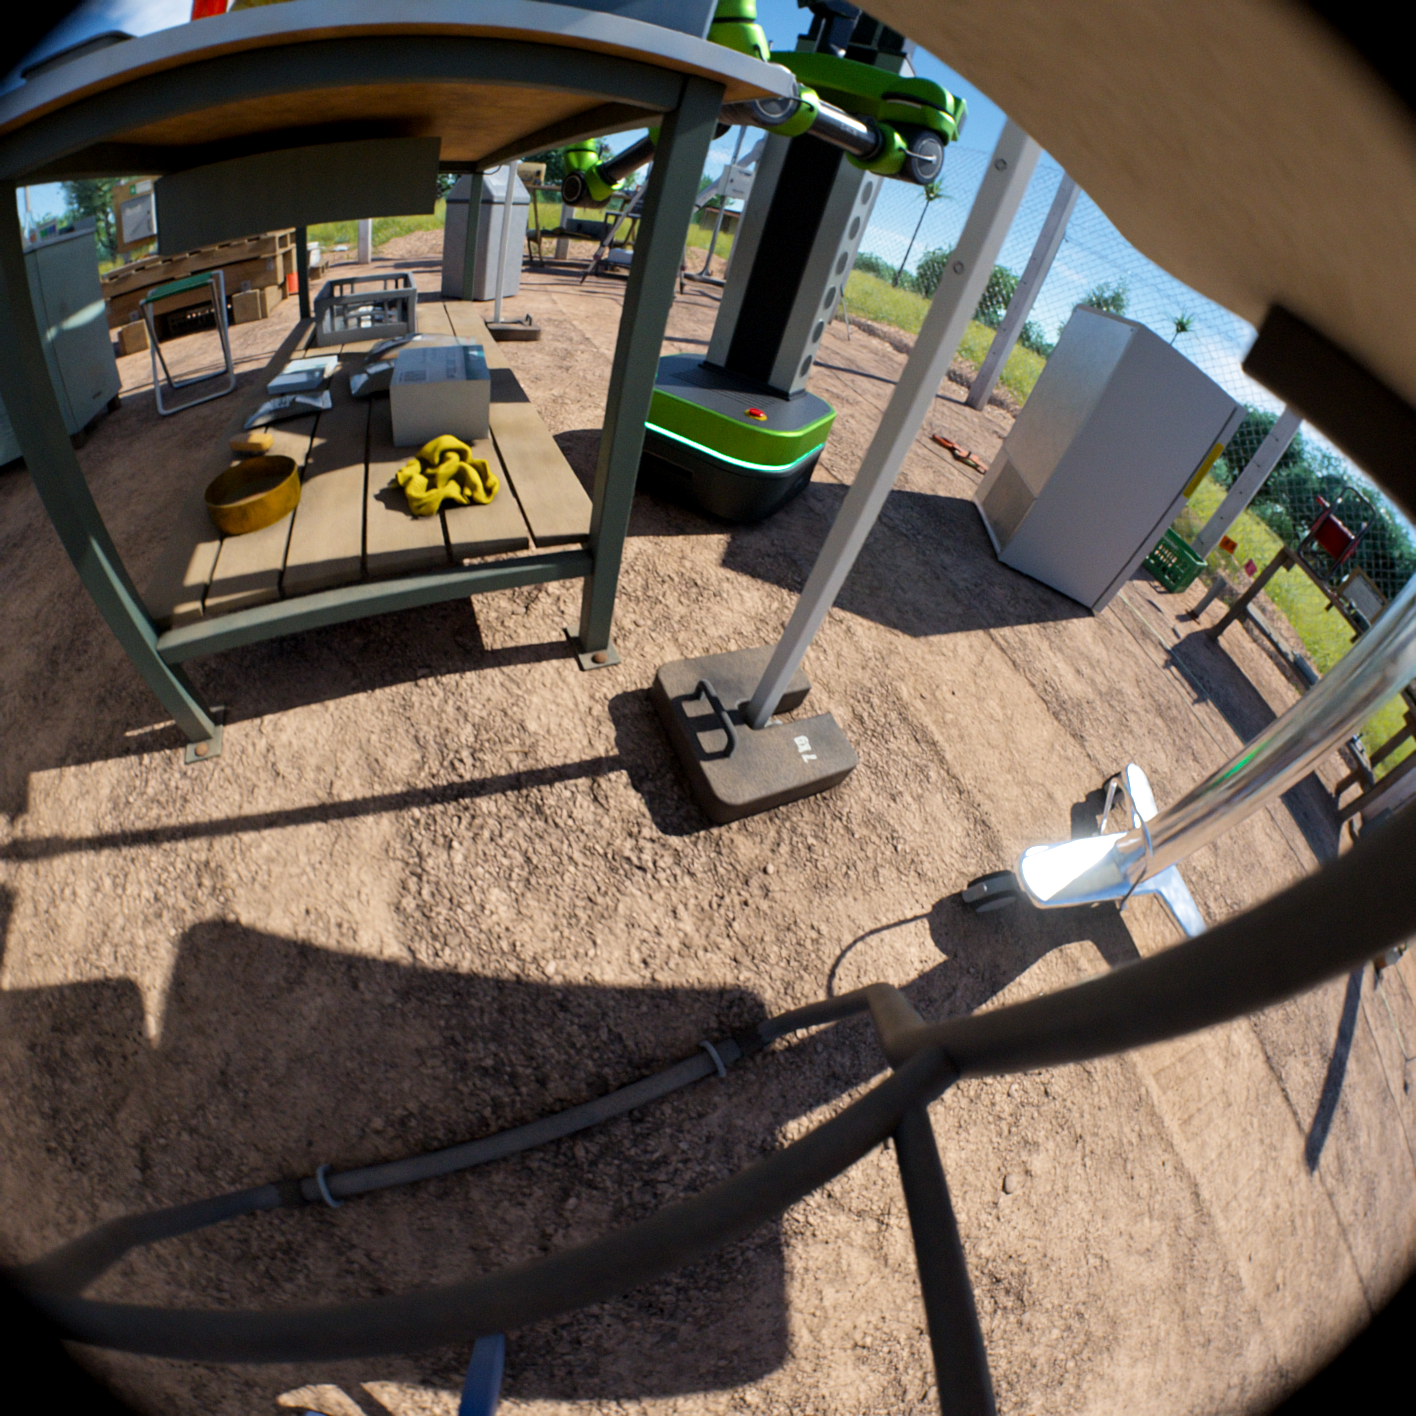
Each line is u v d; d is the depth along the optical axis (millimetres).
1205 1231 302
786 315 1025
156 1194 191
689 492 1124
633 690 809
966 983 604
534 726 725
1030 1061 110
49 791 401
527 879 585
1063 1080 515
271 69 119
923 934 644
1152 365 884
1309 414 84
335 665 701
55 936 303
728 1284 320
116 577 343
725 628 949
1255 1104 457
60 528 260
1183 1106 475
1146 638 1502
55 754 435
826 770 715
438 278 2870
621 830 656
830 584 556
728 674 790
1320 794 1290
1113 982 94
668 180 340
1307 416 86
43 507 712
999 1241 357
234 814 514
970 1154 442
